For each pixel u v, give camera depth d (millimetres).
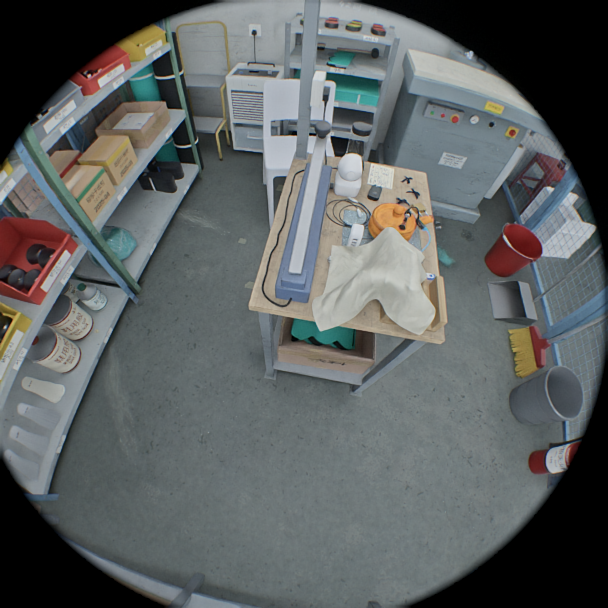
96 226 1187
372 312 729
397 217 788
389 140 2047
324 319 703
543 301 1582
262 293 747
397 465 1257
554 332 1443
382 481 1223
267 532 1116
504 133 1427
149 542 1068
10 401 1200
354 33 1371
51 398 1214
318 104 826
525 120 1178
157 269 1742
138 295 1649
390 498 1188
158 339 1521
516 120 1200
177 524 1113
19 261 1081
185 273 1733
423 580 1010
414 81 1198
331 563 1061
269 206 1768
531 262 1572
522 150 1746
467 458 1268
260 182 2160
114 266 1392
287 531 1120
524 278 1806
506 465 1246
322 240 841
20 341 913
